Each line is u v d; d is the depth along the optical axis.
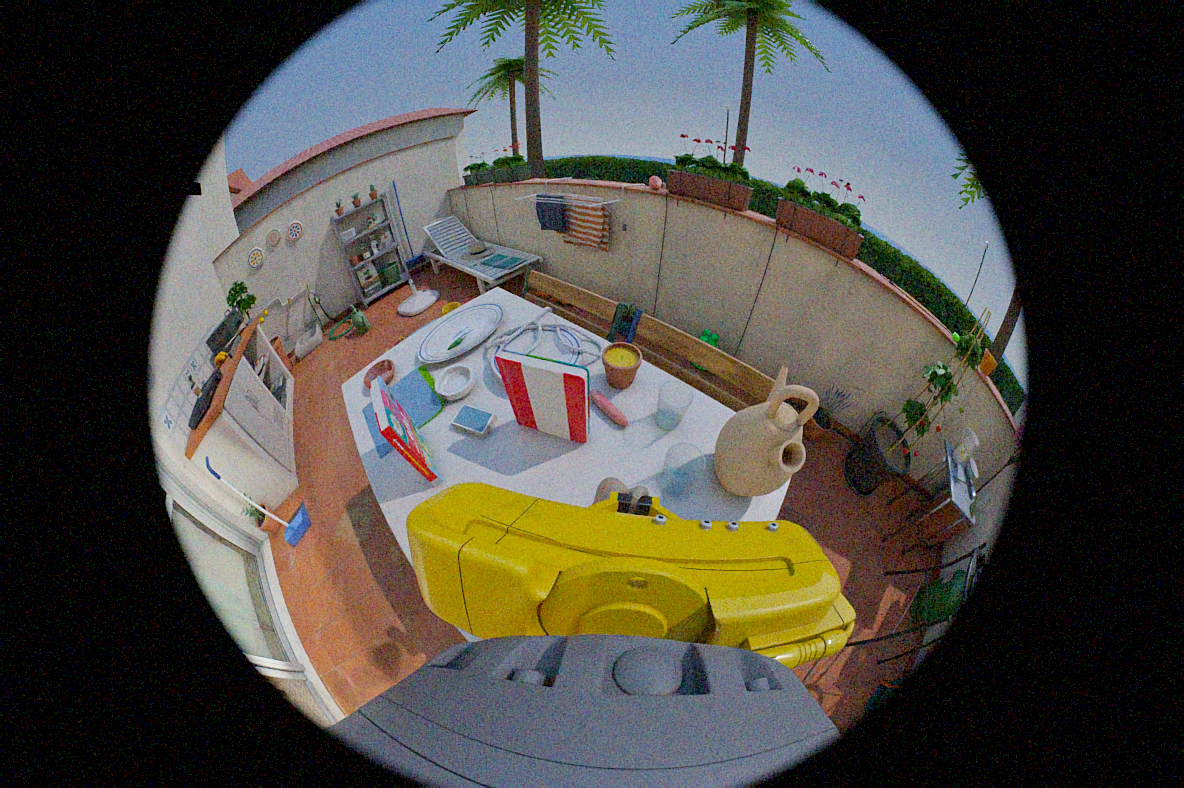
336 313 2.481
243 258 1.003
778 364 1.488
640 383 0.688
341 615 0.595
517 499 0.132
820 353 1.226
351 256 2.318
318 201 1.568
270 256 1.350
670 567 0.071
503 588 0.068
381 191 2.172
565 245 2.197
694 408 0.628
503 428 0.601
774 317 1.353
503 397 0.664
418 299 2.411
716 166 1.090
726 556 0.090
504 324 0.881
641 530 0.114
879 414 1.025
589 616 0.069
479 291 2.603
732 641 0.054
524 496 0.137
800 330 1.263
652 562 0.072
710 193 1.203
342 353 2.035
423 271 3.216
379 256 2.642
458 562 0.070
